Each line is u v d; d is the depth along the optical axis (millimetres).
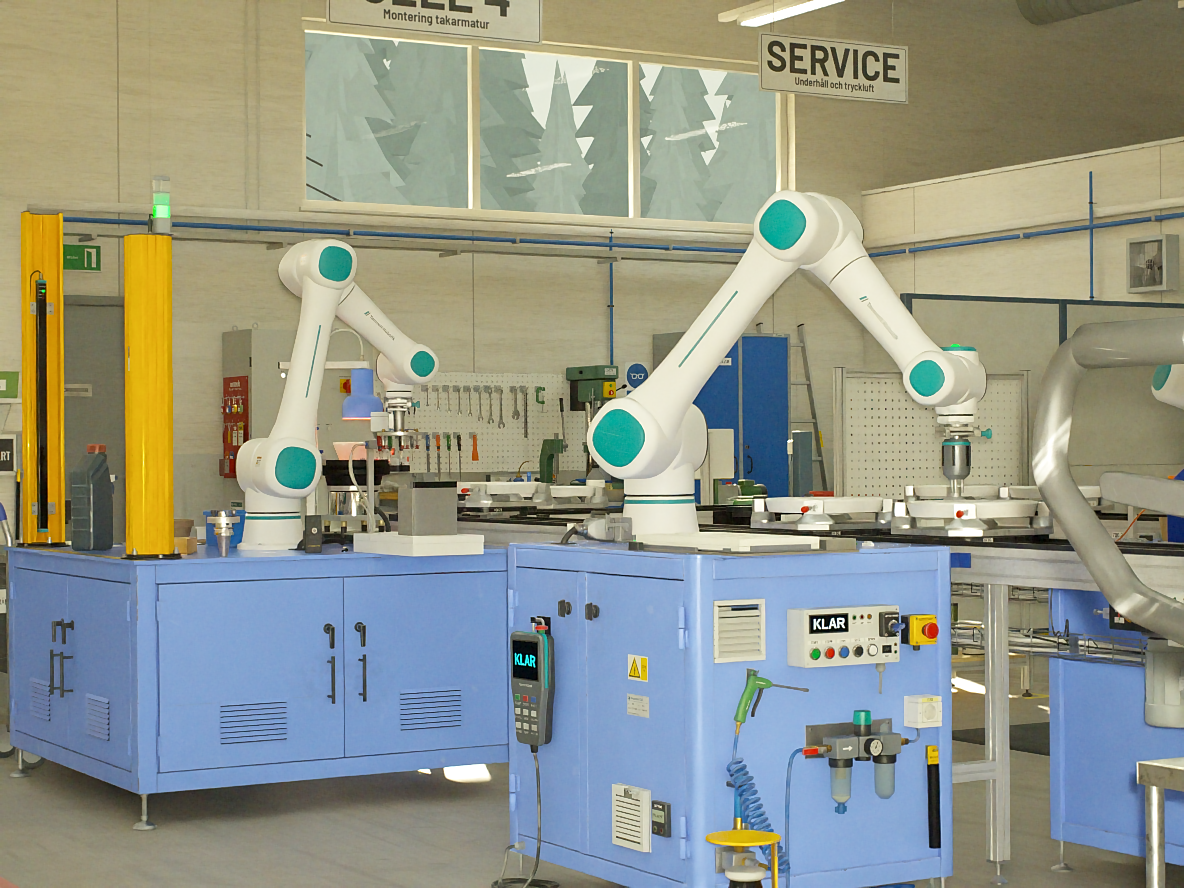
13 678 7930
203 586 6893
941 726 5503
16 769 8143
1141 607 1543
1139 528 7461
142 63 13553
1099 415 12954
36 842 6595
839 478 9742
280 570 7023
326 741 7098
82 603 7244
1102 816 5886
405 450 14368
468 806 7206
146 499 6877
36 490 7942
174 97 13654
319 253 7478
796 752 5225
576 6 15101
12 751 8466
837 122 16206
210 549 7574
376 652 7189
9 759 8415
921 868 5468
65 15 13313
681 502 5917
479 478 14700
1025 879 5908
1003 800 5853
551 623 5722
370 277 14312
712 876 5158
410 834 6683
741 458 15201
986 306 12529
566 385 14977
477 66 14817
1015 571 5431
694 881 5152
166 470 6911
